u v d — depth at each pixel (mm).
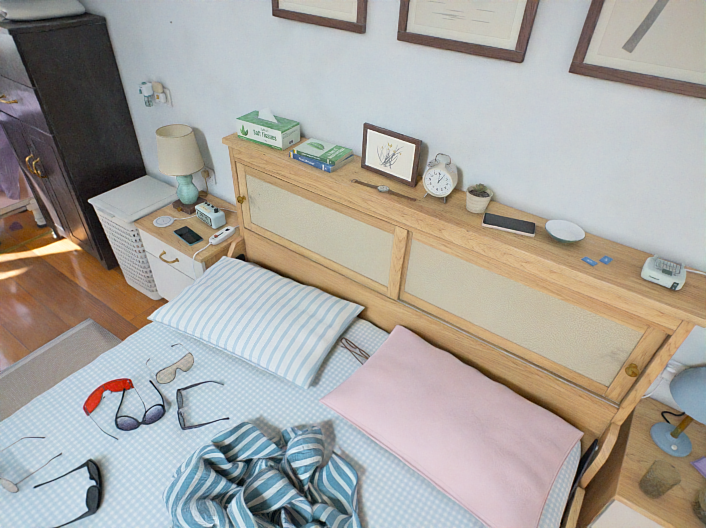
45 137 2175
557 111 1178
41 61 1973
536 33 1118
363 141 1492
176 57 1960
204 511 987
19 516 1103
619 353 1227
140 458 1232
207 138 2120
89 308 2414
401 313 1629
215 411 1357
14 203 2778
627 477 1217
